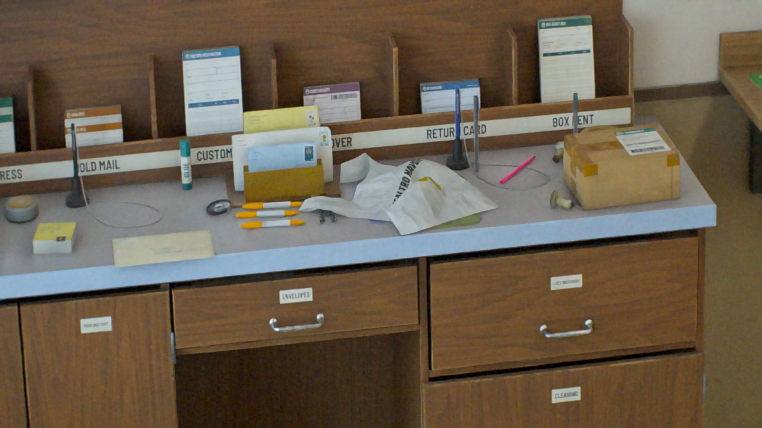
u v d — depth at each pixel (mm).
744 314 5394
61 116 4984
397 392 5212
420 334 4712
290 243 4589
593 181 4666
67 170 4896
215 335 4622
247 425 5266
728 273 5356
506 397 4761
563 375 4767
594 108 5040
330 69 5048
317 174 4785
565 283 4706
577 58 5090
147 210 4787
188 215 4751
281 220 4672
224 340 4628
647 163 4681
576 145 4754
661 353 5158
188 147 4859
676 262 4732
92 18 4931
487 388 4749
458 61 5088
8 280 4492
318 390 5268
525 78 5124
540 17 5087
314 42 5025
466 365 4726
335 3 5006
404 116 4980
